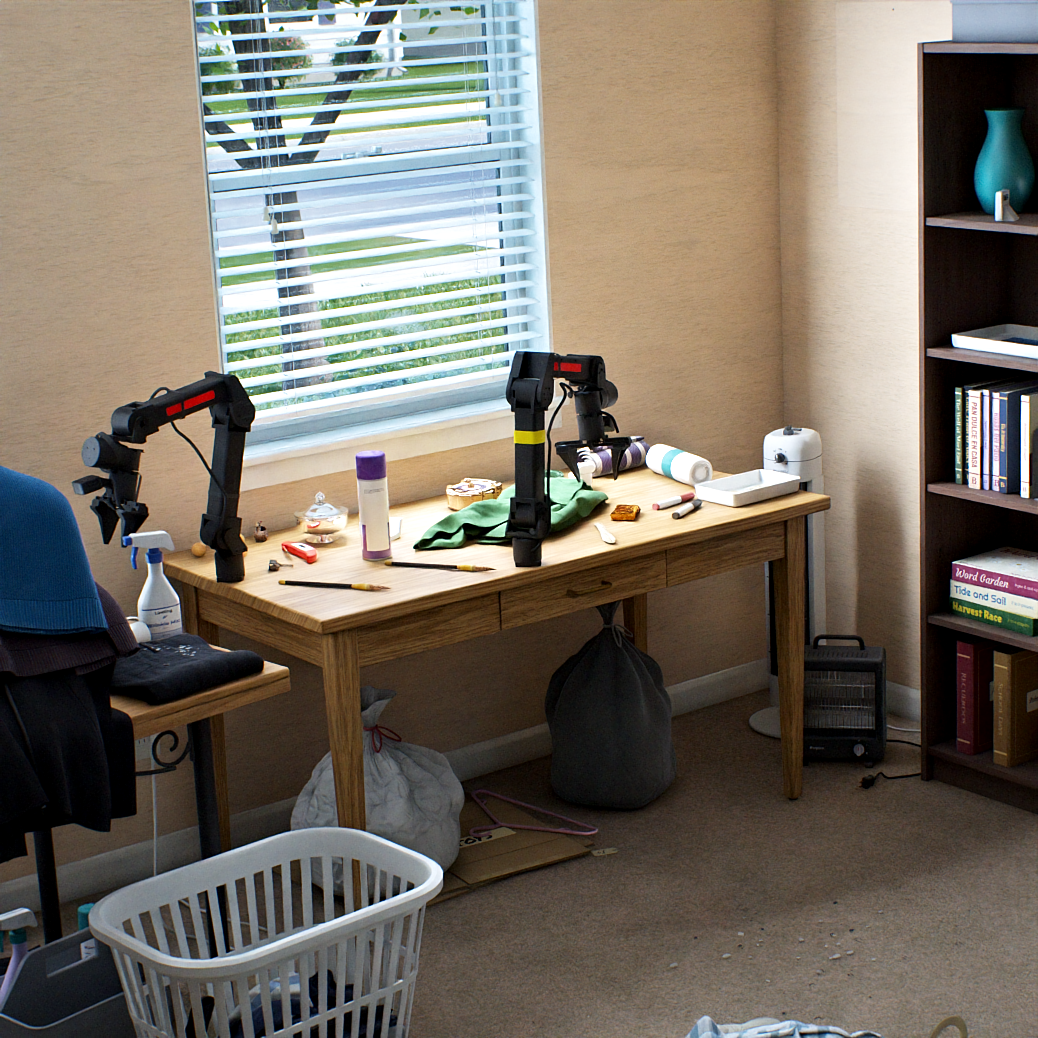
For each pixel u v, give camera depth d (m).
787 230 6.099
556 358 4.871
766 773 5.714
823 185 5.960
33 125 4.775
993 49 5.017
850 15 5.772
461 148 5.497
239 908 5.044
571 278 5.714
